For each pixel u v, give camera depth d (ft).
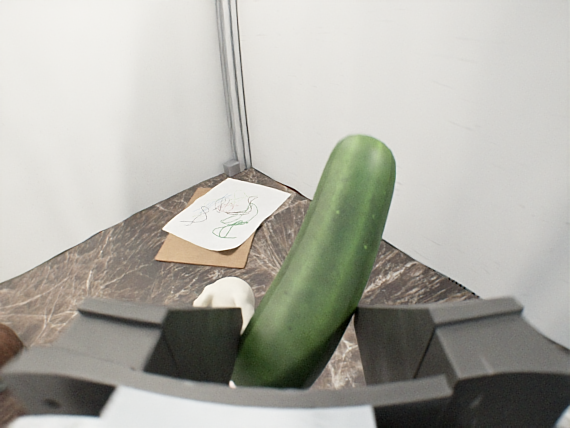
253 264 1.980
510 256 1.330
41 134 1.649
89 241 2.222
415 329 0.210
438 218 1.651
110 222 2.365
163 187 2.626
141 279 1.882
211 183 2.872
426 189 1.643
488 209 1.369
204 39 2.220
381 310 0.313
